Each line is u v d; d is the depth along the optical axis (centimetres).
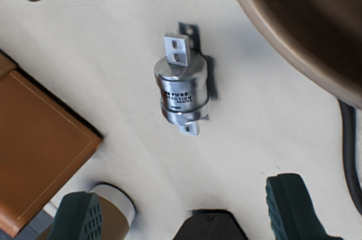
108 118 34.5
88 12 28.6
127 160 36.7
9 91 34.5
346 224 29.0
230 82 26.5
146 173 36.5
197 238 33.0
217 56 25.8
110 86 32.0
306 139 26.3
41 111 34.7
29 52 34.2
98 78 32.1
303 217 13.2
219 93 27.4
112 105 33.3
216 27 24.6
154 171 35.8
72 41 31.1
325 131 25.3
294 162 27.9
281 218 13.4
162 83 25.0
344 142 24.4
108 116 34.3
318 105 24.5
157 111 31.2
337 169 26.6
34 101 34.9
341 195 27.7
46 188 32.1
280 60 23.9
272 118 26.6
